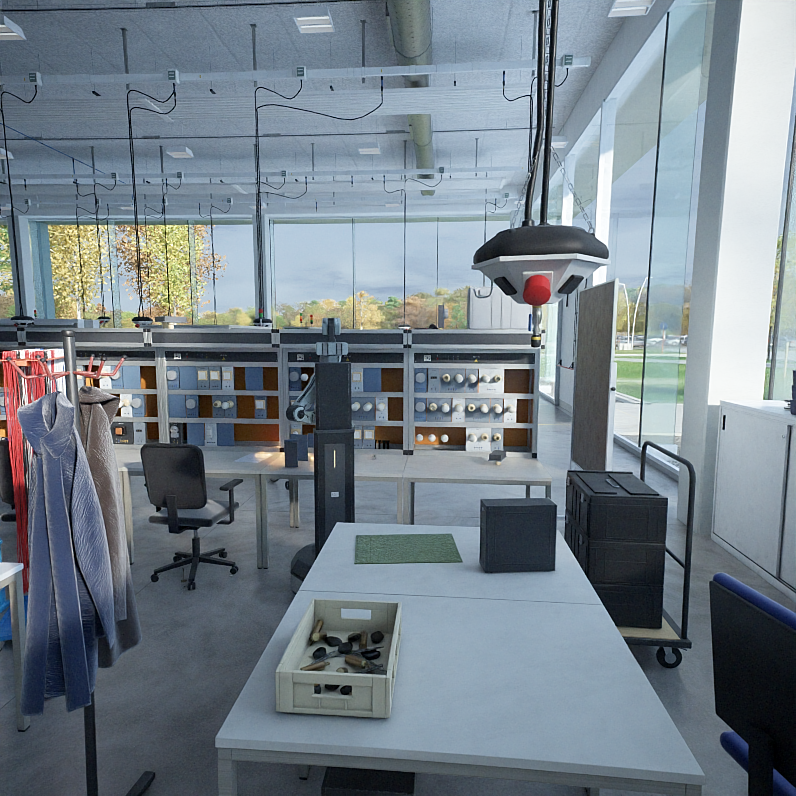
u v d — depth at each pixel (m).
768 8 4.373
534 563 2.309
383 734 1.387
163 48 9.868
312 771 2.236
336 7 8.586
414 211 18.926
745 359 4.677
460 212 18.954
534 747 1.348
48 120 11.162
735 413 4.411
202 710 2.592
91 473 1.804
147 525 5.052
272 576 3.986
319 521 3.532
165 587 3.825
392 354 4.462
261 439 4.912
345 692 1.505
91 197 19.944
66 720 2.544
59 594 1.621
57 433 1.598
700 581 3.953
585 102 11.304
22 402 3.045
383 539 2.664
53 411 1.639
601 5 8.571
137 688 2.756
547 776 1.317
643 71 9.301
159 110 10.497
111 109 10.580
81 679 1.666
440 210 18.846
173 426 4.679
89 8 8.372
